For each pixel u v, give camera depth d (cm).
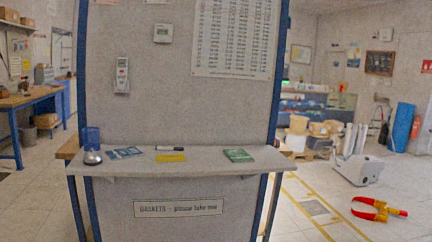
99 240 124.4
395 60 451.9
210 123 122.6
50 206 191.8
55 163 277.1
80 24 95.9
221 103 121.3
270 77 123.6
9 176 227.0
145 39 105.4
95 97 106.4
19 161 242.0
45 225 166.5
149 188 123.9
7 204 181.8
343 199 250.3
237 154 113.4
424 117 389.9
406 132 406.3
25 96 269.6
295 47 730.2
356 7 553.2
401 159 383.4
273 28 117.4
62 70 525.4
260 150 122.8
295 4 660.5
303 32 726.1
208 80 116.9
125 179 119.6
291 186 279.7
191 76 114.6
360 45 554.7
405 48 426.5
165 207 128.3
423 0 383.4
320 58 724.8
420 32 392.2
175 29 107.3
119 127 112.6
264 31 116.8
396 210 212.6
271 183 285.5
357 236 185.8
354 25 569.6
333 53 676.8
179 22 106.9
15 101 235.8
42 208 186.5
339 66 653.5
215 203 134.8
